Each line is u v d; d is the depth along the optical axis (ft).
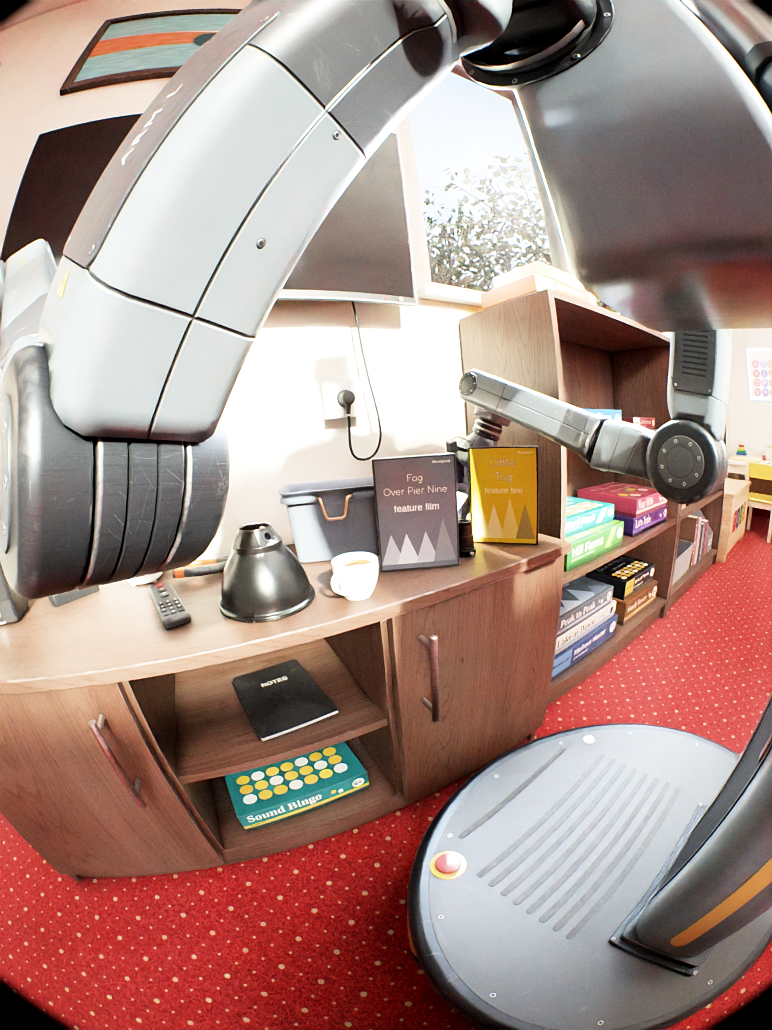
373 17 0.185
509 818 1.330
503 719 2.366
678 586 4.350
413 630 1.865
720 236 0.374
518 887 0.946
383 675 1.935
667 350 3.593
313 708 2.061
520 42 0.354
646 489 3.863
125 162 0.237
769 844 0.277
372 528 2.344
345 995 0.747
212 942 0.977
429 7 0.181
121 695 1.227
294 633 1.531
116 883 1.177
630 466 1.490
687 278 0.528
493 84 0.484
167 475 0.437
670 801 1.117
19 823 0.861
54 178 1.273
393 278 2.652
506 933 0.734
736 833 0.391
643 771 1.373
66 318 0.270
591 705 2.990
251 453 2.626
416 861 1.174
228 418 2.513
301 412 2.754
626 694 3.003
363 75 0.259
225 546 2.621
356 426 2.973
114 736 1.209
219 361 0.427
